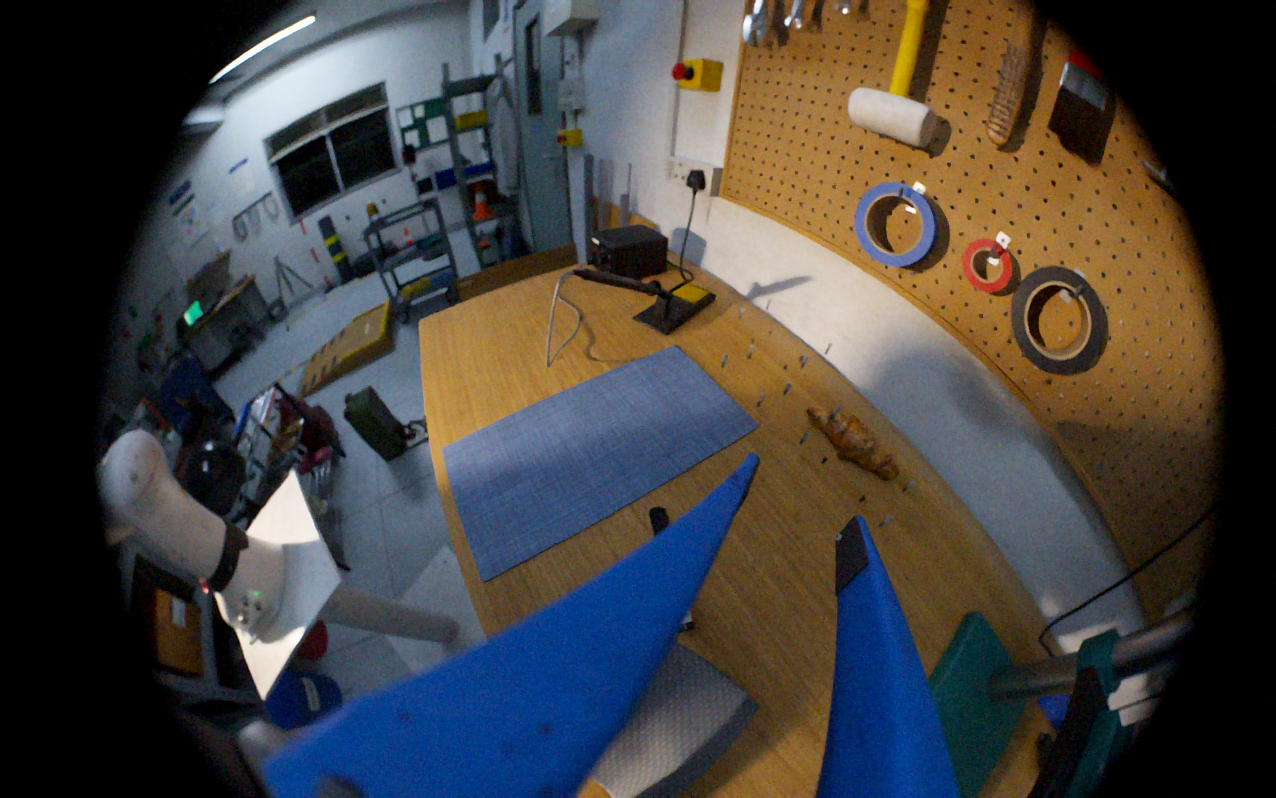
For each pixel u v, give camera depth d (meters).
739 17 0.267
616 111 0.673
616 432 0.422
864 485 0.396
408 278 2.428
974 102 0.132
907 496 0.386
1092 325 0.123
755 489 0.386
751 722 0.228
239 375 1.587
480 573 0.298
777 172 0.430
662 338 0.549
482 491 0.356
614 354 0.516
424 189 2.597
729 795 0.179
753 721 0.228
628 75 0.550
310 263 2.163
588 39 0.548
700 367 0.510
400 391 1.544
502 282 1.202
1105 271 0.101
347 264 2.430
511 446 0.398
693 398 0.466
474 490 0.356
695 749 0.195
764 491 0.385
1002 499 0.324
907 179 0.270
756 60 0.309
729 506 0.072
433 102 1.855
